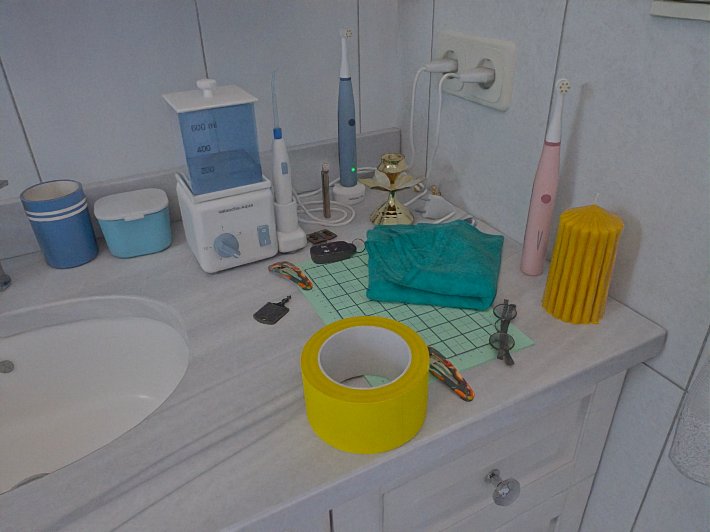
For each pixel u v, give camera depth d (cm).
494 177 77.4
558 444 64.8
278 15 79.9
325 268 70.6
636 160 56.8
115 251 73.9
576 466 69.7
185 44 75.8
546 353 55.4
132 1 70.7
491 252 70.0
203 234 66.4
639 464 67.1
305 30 82.7
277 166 69.4
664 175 54.4
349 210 86.3
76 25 69.0
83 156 76.2
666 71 51.6
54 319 66.8
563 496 72.1
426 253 68.2
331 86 88.6
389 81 93.1
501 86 70.1
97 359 71.0
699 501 60.7
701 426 48.1
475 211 83.4
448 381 51.0
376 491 51.4
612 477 71.8
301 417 48.9
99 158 77.3
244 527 40.2
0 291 68.2
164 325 67.8
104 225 71.5
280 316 61.6
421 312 61.6
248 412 49.6
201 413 49.6
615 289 63.5
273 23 80.0
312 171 91.6
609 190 60.7
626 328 58.6
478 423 48.7
